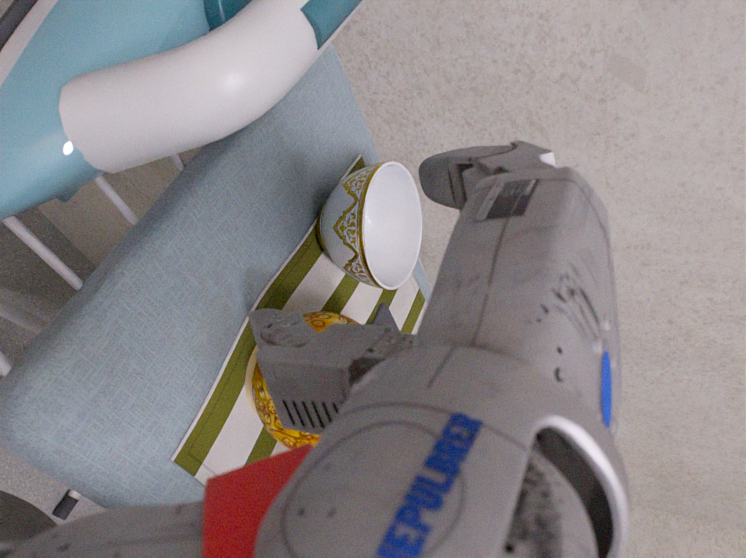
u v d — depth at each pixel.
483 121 0.558
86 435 0.280
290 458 0.096
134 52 0.227
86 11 0.232
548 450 0.110
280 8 0.207
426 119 0.583
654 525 1.089
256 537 0.080
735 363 0.693
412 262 0.464
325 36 0.220
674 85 0.461
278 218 0.399
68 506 1.175
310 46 0.217
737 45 0.421
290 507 0.078
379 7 0.506
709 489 0.962
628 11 0.431
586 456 0.092
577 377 0.111
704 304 0.636
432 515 0.070
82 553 0.080
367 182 0.393
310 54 0.218
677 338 0.697
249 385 0.375
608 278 0.144
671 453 0.917
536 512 0.074
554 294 0.115
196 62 0.193
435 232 0.714
